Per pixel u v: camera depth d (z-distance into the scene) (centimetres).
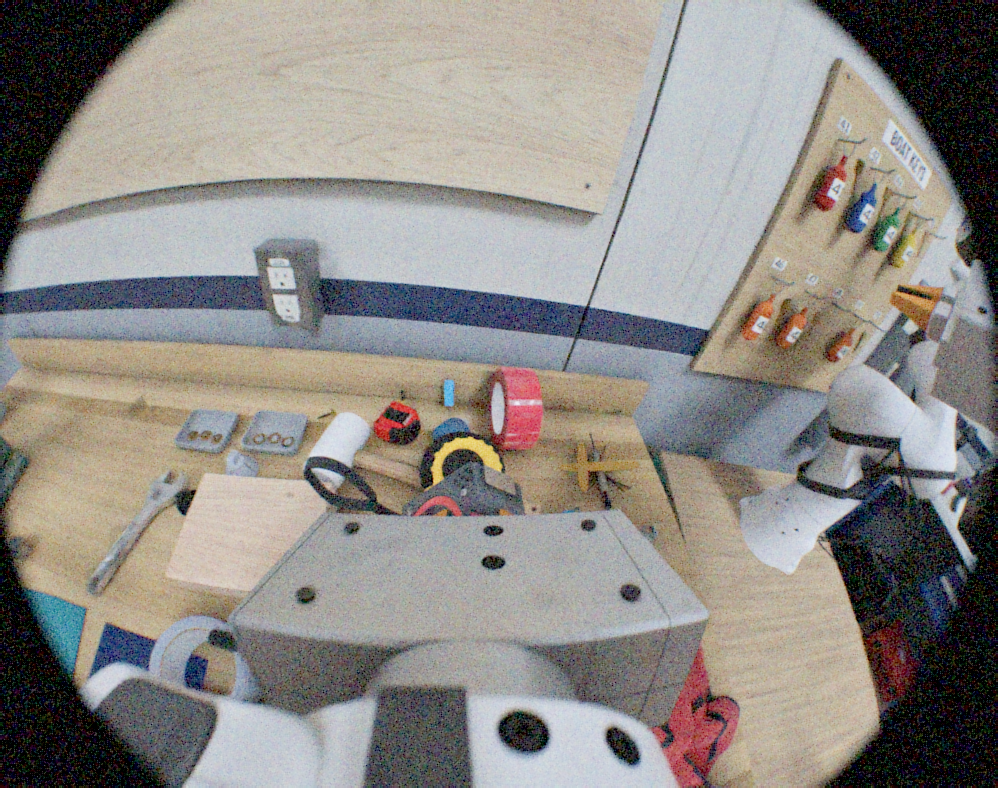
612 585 9.1
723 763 22.5
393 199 36.8
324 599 8.2
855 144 27.3
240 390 51.0
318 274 41.7
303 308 41.2
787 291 45.7
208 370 48.6
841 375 38.9
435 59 25.0
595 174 34.1
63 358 41.3
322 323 48.0
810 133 28.8
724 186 36.1
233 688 20.2
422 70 25.6
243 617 6.9
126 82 17.8
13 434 29.8
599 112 29.2
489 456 42.2
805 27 19.0
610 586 9.0
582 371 58.3
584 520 12.9
